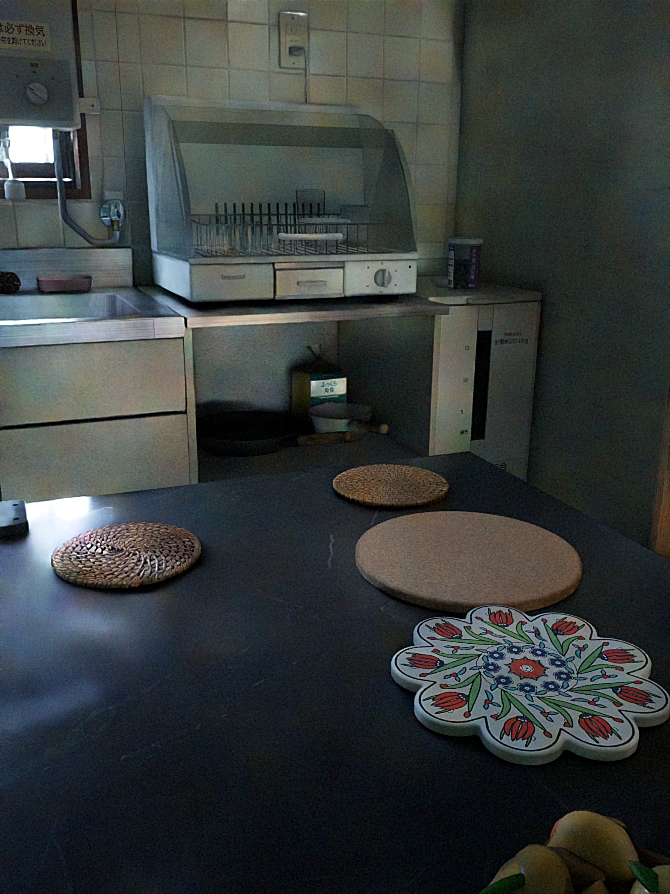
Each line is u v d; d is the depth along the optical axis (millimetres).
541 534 775
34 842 416
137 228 1943
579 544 777
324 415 2026
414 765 474
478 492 910
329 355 2226
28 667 568
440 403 1890
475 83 2094
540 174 1893
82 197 1877
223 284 1596
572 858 364
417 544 751
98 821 430
